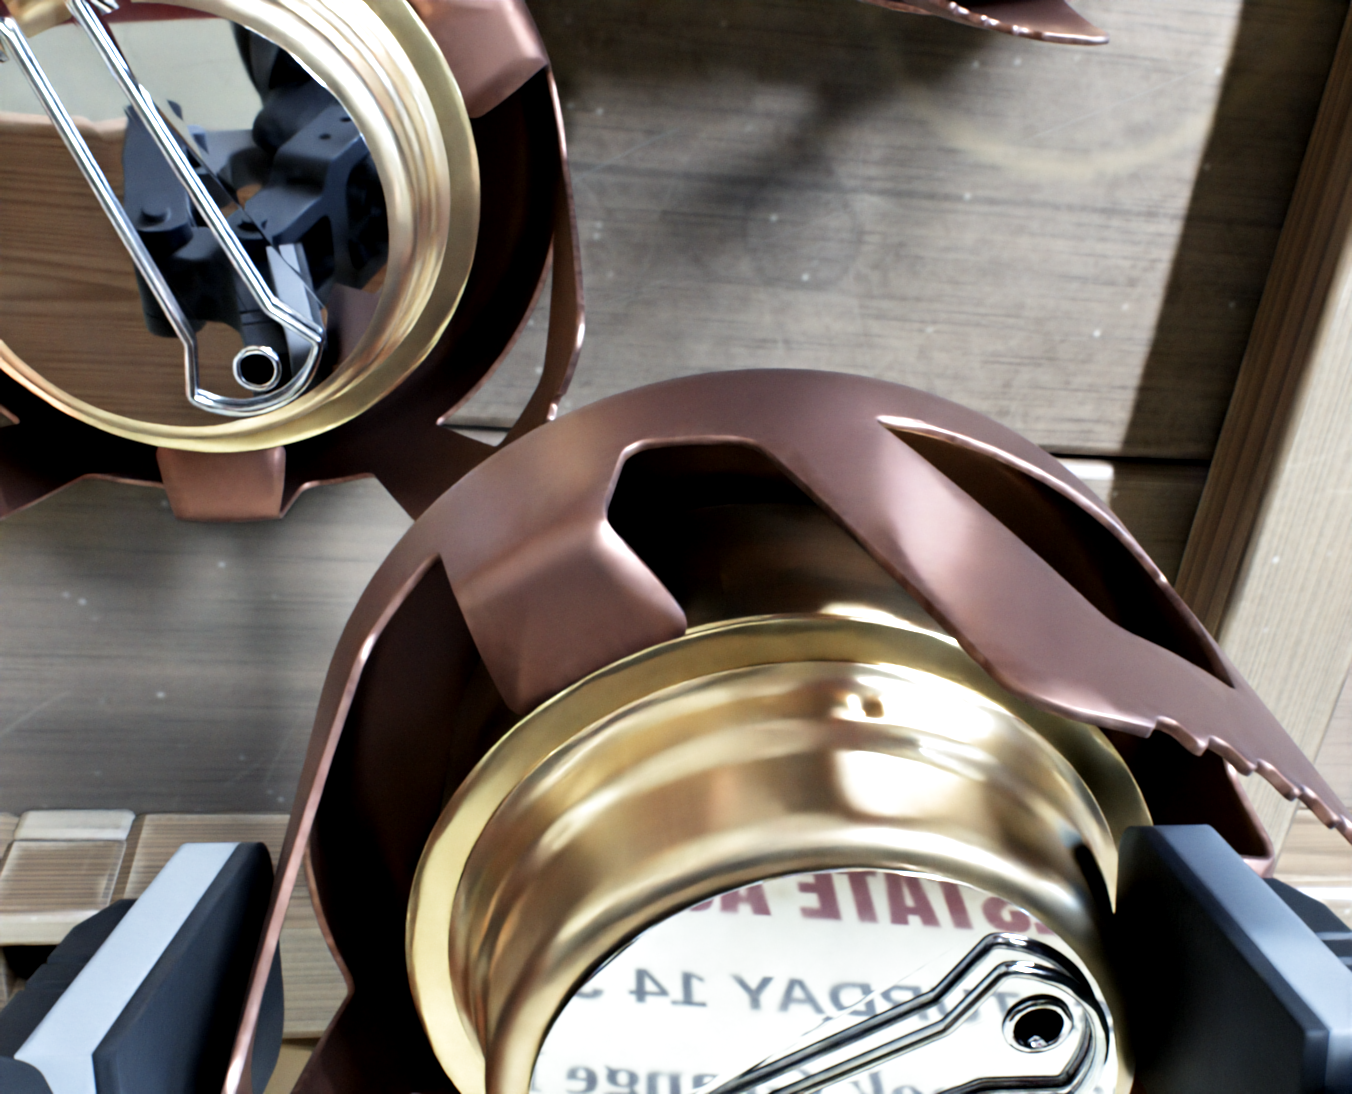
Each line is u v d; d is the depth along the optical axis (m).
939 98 0.231
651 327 0.241
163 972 0.102
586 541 0.118
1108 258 0.248
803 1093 0.116
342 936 0.157
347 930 0.160
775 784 0.114
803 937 0.111
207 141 0.163
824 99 0.228
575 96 0.222
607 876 0.112
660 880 0.110
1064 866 0.118
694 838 0.110
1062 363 0.256
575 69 0.220
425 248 0.186
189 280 0.170
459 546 0.128
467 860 0.130
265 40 0.159
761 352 0.246
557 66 0.219
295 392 0.176
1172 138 0.240
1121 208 0.244
